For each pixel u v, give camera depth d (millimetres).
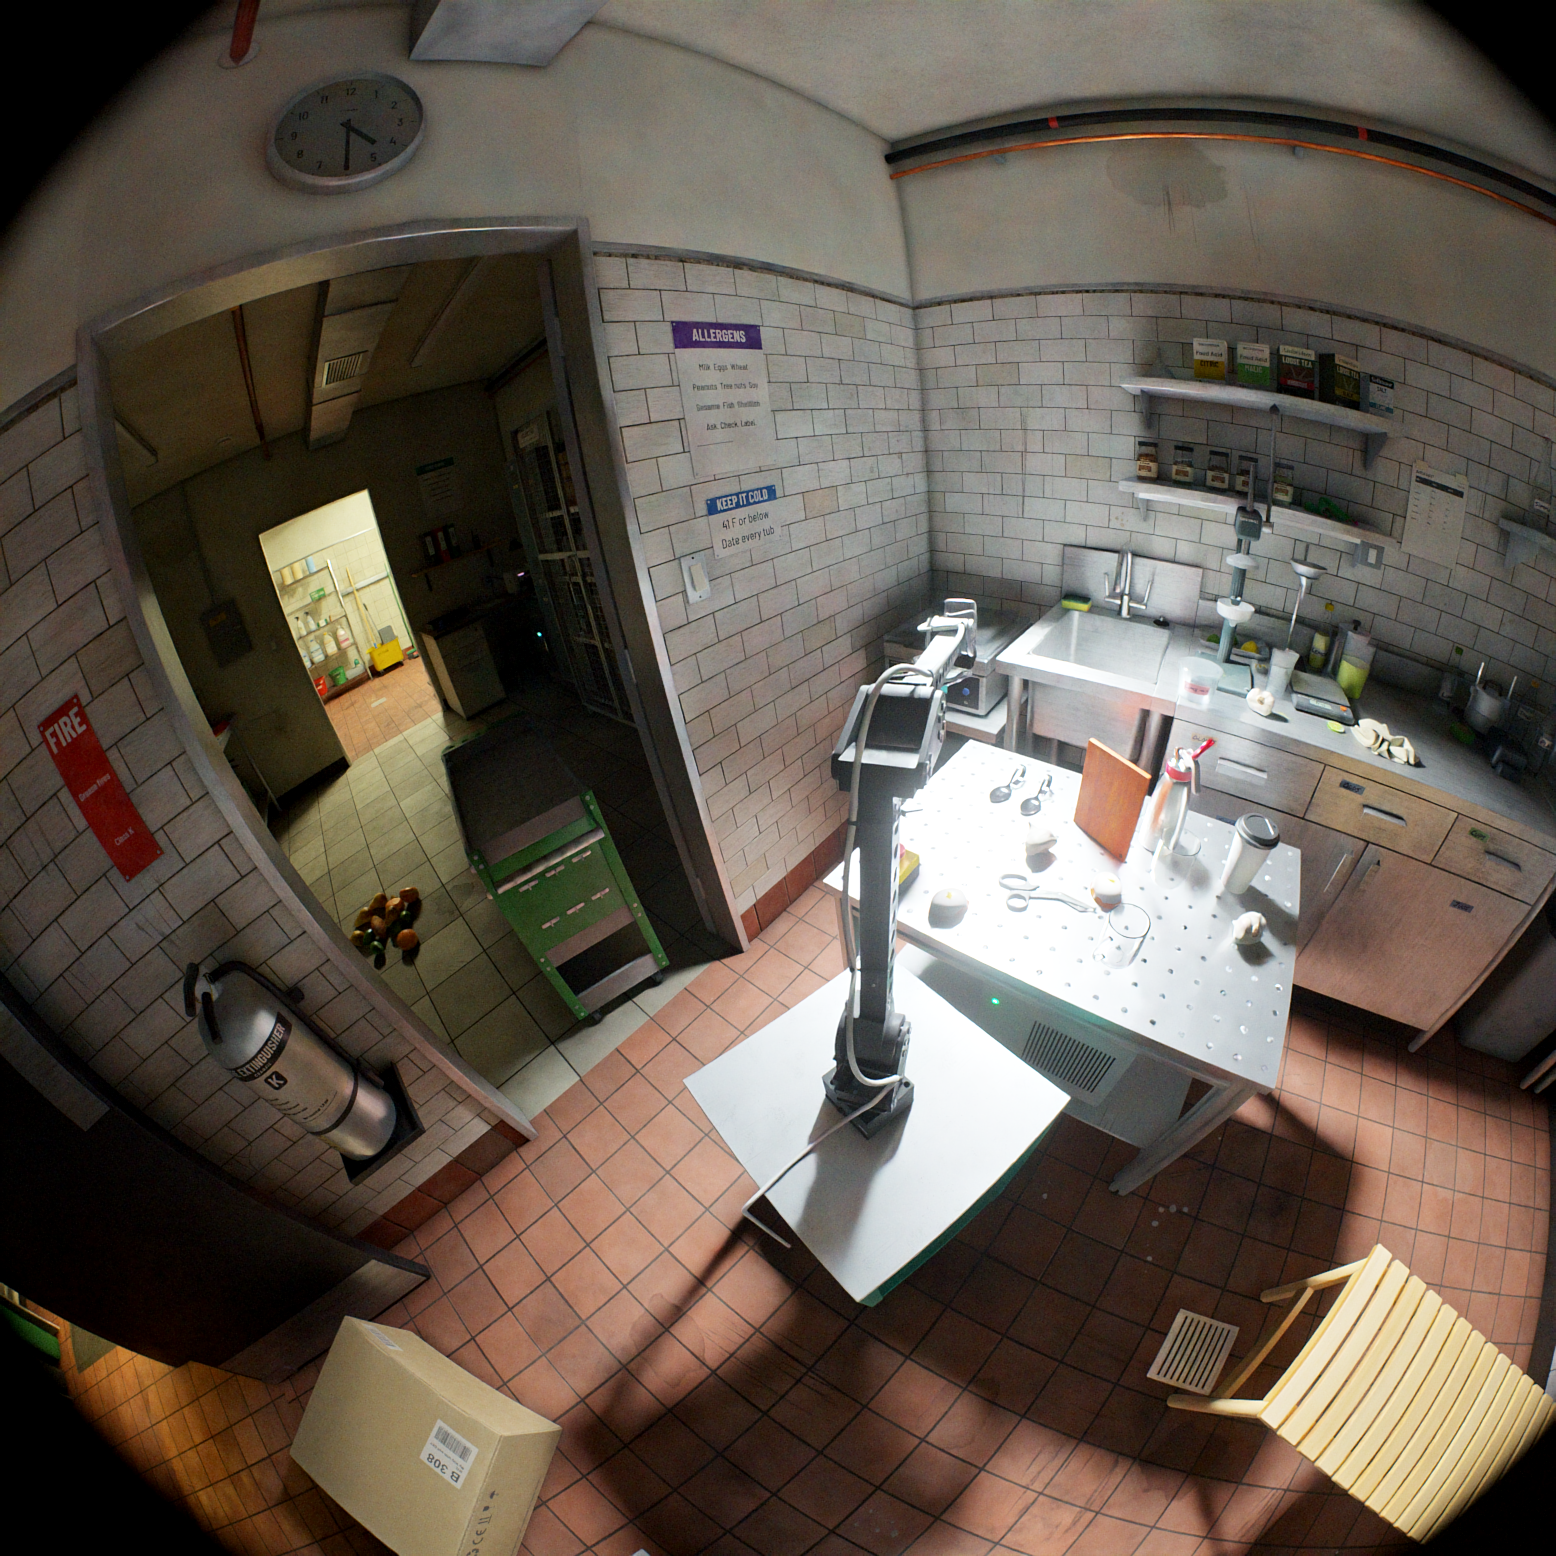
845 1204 563
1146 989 722
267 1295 401
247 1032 471
